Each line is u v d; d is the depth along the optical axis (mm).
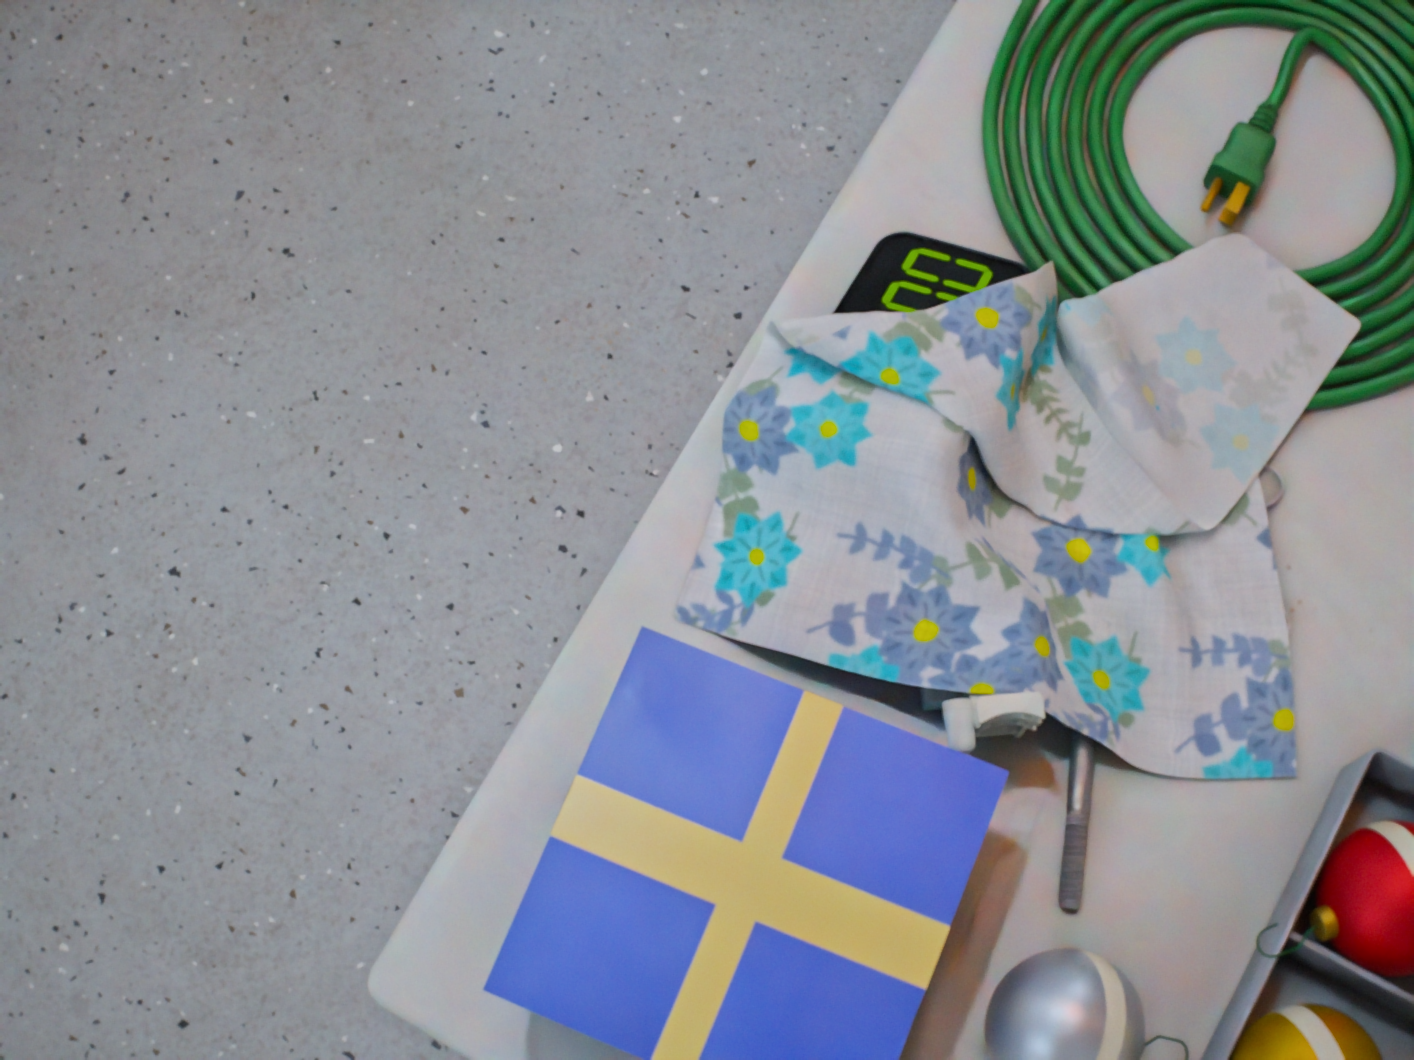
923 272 880
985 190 921
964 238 913
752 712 761
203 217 1750
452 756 1591
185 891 1561
